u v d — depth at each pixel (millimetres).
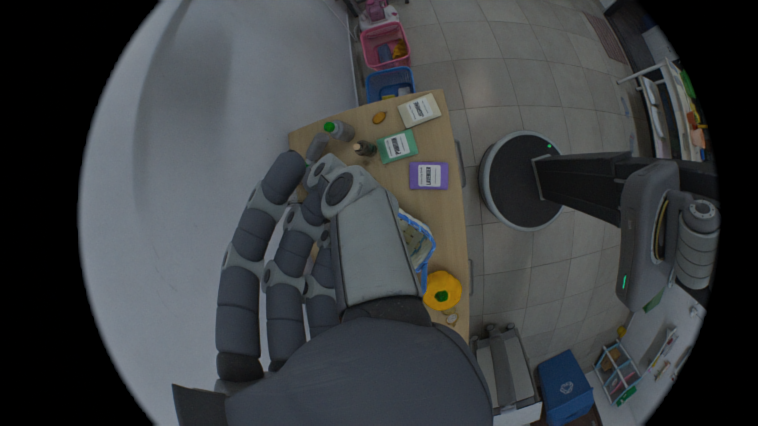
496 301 1459
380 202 85
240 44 321
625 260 206
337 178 94
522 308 1424
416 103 479
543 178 898
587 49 770
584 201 561
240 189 417
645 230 151
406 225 568
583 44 766
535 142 937
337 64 979
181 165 239
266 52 440
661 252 136
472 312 1522
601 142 986
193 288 245
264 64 447
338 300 63
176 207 231
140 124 110
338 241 74
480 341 1458
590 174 478
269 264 112
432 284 528
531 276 1355
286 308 95
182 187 246
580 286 1263
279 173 97
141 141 124
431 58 1167
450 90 1203
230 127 370
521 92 1089
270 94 504
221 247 343
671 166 104
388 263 65
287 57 554
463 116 1230
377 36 1082
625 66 628
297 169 102
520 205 1035
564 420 720
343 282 63
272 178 97
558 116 1056
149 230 160
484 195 1122
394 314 54
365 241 69
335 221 81
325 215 90
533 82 1042
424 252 499
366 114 527
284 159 98
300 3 531
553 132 1098
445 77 1186
